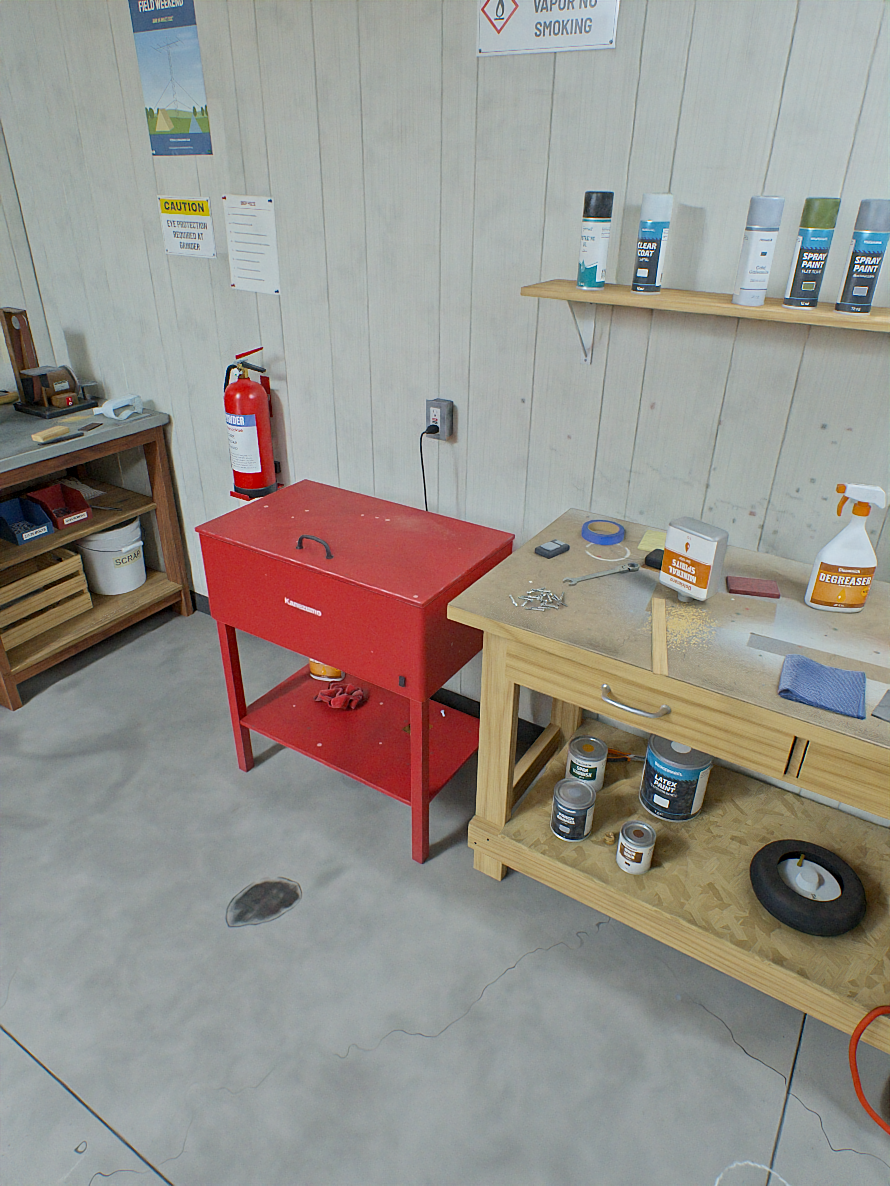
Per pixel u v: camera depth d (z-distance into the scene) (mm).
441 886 2116
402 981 1867
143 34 2317
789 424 1783
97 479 3423
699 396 1867
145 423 2873
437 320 2172
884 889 1857
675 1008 1816
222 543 2058
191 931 1981
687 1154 1547
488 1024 1776
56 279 3011
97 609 3091
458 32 1827
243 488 2653
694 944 1781
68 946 1939
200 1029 1757
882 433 1688
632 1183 1501
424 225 2076
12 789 2421
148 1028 1758
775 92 1546
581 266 1746
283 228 2330
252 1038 1741
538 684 1692
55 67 2565
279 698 2500
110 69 2442
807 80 1511
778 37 1508
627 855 1869
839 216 1572
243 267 2474
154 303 2767
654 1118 1605
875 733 1314
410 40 1896
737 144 1616
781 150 1579
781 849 1870
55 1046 1719
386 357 2317
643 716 1574
